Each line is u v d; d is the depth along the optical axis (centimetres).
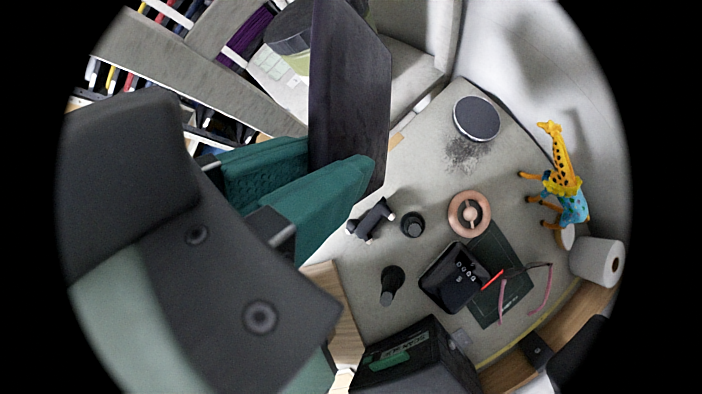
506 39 12.5
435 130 30.7
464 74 27.9
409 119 66.1
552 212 18.7
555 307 15.0
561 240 15.8
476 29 15.6
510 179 23.7
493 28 12.8
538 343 12.9
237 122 118.9
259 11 54.6
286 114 17.1
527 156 21.9
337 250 37.3
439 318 27.0
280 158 7.4
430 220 30.2
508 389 10.9
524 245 21.4
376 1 25.4
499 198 24.7
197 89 8.7
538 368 8.8
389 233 33.2
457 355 19.5
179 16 23.7
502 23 10.7
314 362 23.4
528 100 17.4
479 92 26.4
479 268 23.0
